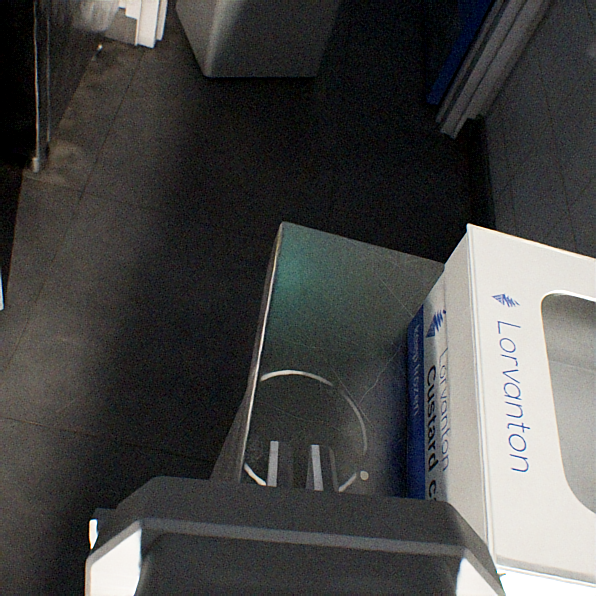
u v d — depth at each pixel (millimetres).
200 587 175
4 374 1362
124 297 1540
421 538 199
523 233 1681
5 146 1508
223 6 1880
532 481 328
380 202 1945
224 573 181
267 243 1745
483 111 2141
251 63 2063
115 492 1283
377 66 2346
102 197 1694
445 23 2287
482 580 199
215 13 1903
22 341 1413
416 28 2562
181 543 191
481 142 2086
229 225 1747
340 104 2166
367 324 493
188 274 1624
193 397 1440
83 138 1794
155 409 1402
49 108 1504
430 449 402
